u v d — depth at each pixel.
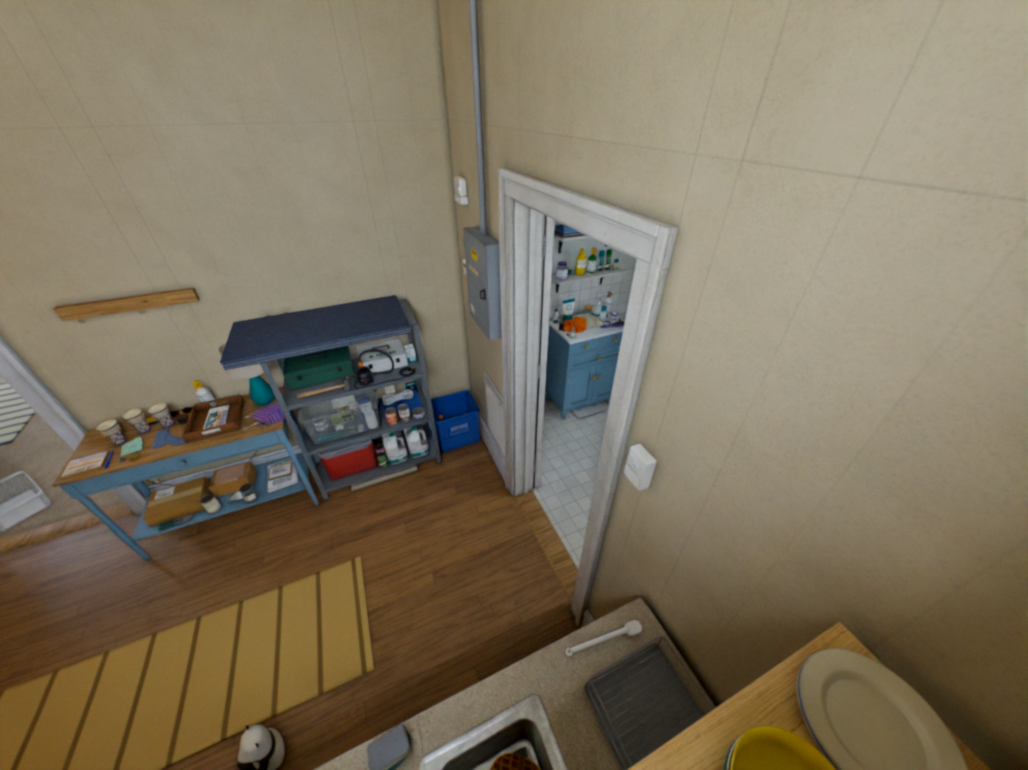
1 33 1.478
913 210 0.522
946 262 0.505
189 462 2.229
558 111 1.212
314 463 3.057
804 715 0.590
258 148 1.959
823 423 0.697
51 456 3.199
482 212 1.953
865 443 0.642
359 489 2.920
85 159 1.740
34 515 2.745
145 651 2.059
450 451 3.232
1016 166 0.435
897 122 0.515
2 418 3.574
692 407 0.986
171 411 2.386
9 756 1.733
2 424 3.507
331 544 2.560
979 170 0.461
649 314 1.008
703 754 0.572
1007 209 0.448
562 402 3.429
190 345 2.315
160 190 1.895
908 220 0.528
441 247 2.610
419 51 2.010
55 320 2.000
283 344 2.089
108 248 1.933
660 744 1.097
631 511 1.385
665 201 0.907
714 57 0.720
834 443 0.688
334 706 1.877
